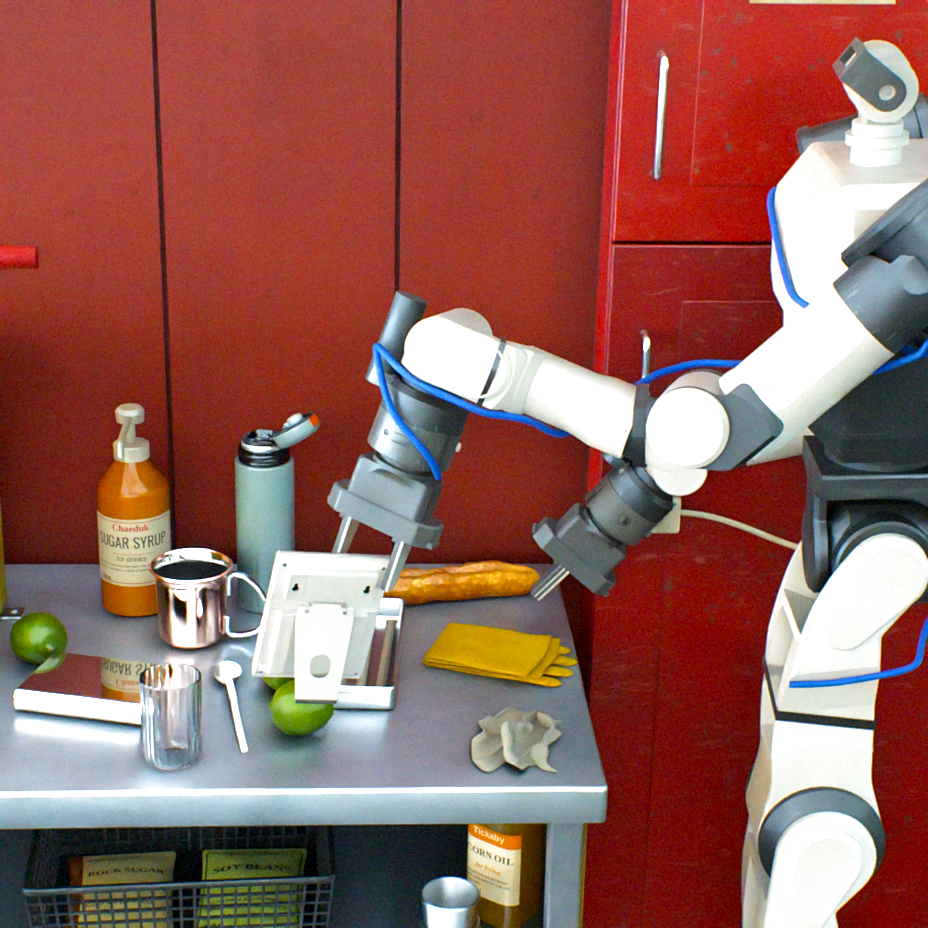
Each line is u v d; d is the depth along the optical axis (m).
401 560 1.976
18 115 2.386
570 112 2.418
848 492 2.048
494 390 1.870
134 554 2.397
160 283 2.472
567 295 2.505
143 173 2.420
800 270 1.928
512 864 2.328
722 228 2.347
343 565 1.972
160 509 2.396
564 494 2.607
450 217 2.459
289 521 2.423
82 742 2.134
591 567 2.383
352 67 2.384
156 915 2.340
